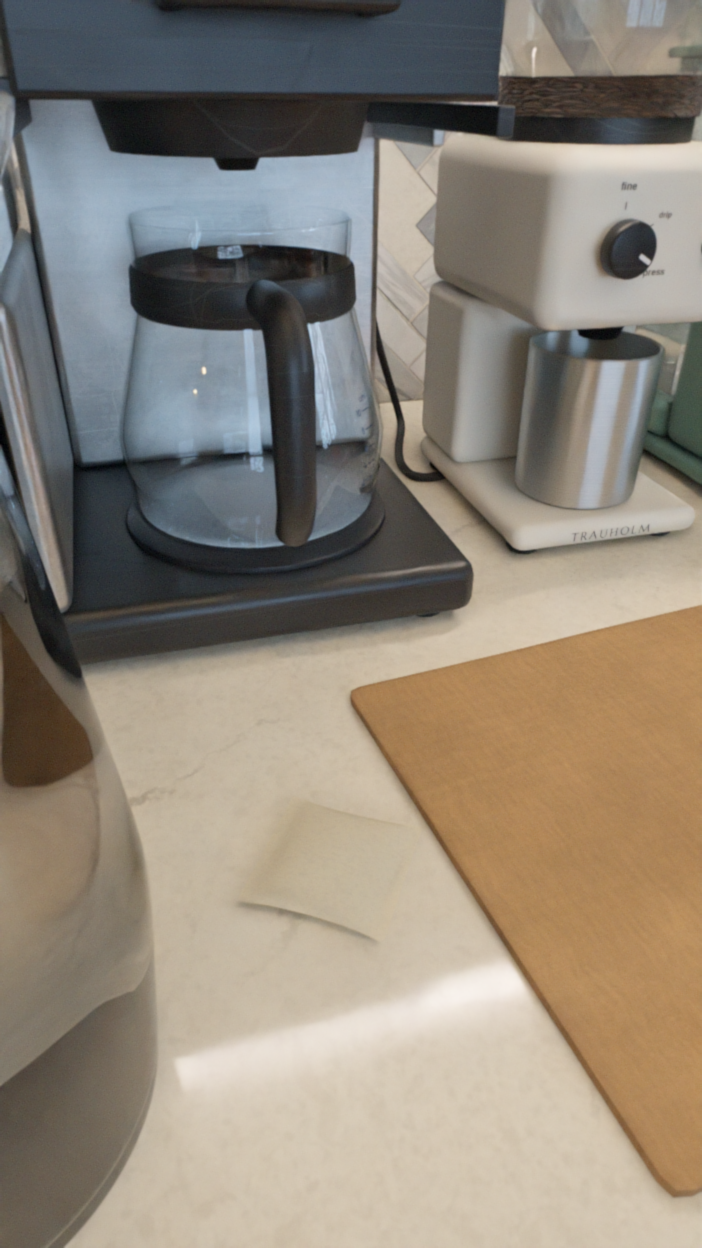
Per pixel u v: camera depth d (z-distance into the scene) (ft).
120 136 1.054
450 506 1.760
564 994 0.793
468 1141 0.695
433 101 0.948
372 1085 0.733
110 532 1.397
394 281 2.160
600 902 0.884
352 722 1.155
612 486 1.554
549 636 1.341
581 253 1.271
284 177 1.446
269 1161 0.681
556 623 1.374
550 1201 0.658
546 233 1.265
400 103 1.274
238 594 1.236
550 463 1.548
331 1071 0.743
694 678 1.221
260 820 0.998
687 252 1.319
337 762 1.086
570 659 1.262
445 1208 0.653
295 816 0.984
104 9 0.819
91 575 1.273
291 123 1.011
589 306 1.322
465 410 1.691
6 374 0.974
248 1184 0.666
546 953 0.831
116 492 1.536
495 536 1.642
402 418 2.167
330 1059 0.753
